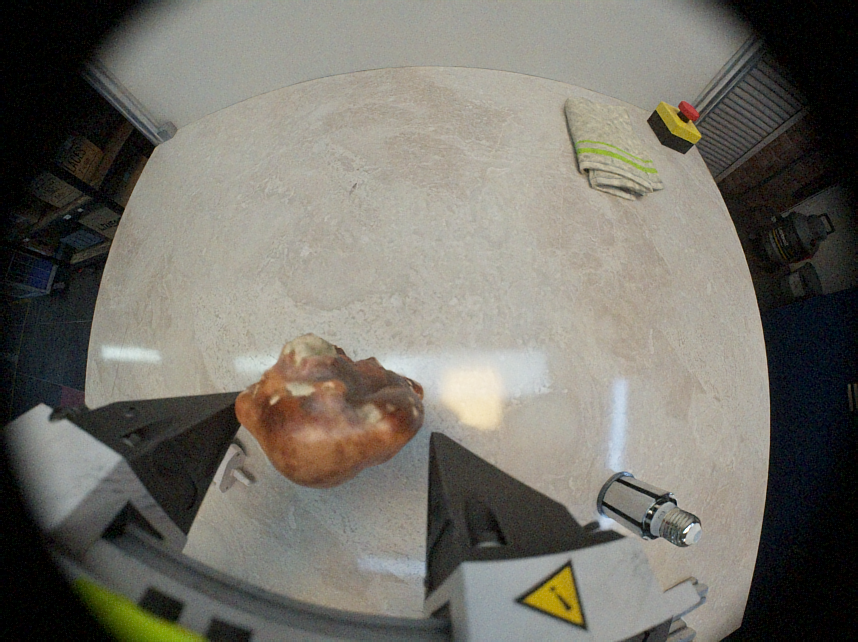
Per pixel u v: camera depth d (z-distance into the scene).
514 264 0.244
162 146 0.294
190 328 0.230
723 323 0.239
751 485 0.195
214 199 0.260
